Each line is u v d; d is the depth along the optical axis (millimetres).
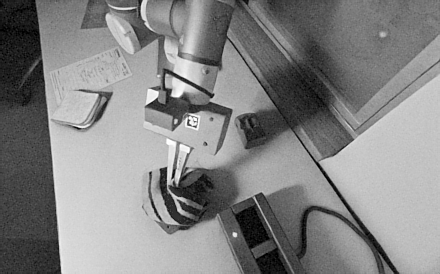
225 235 393
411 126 280
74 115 549
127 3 397
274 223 381
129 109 576
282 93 481
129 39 444
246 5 609
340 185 454
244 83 599
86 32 727
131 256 419
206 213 449
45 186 1447
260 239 408
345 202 460
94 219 453
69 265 417
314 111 457
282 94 480
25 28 2026
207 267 405
